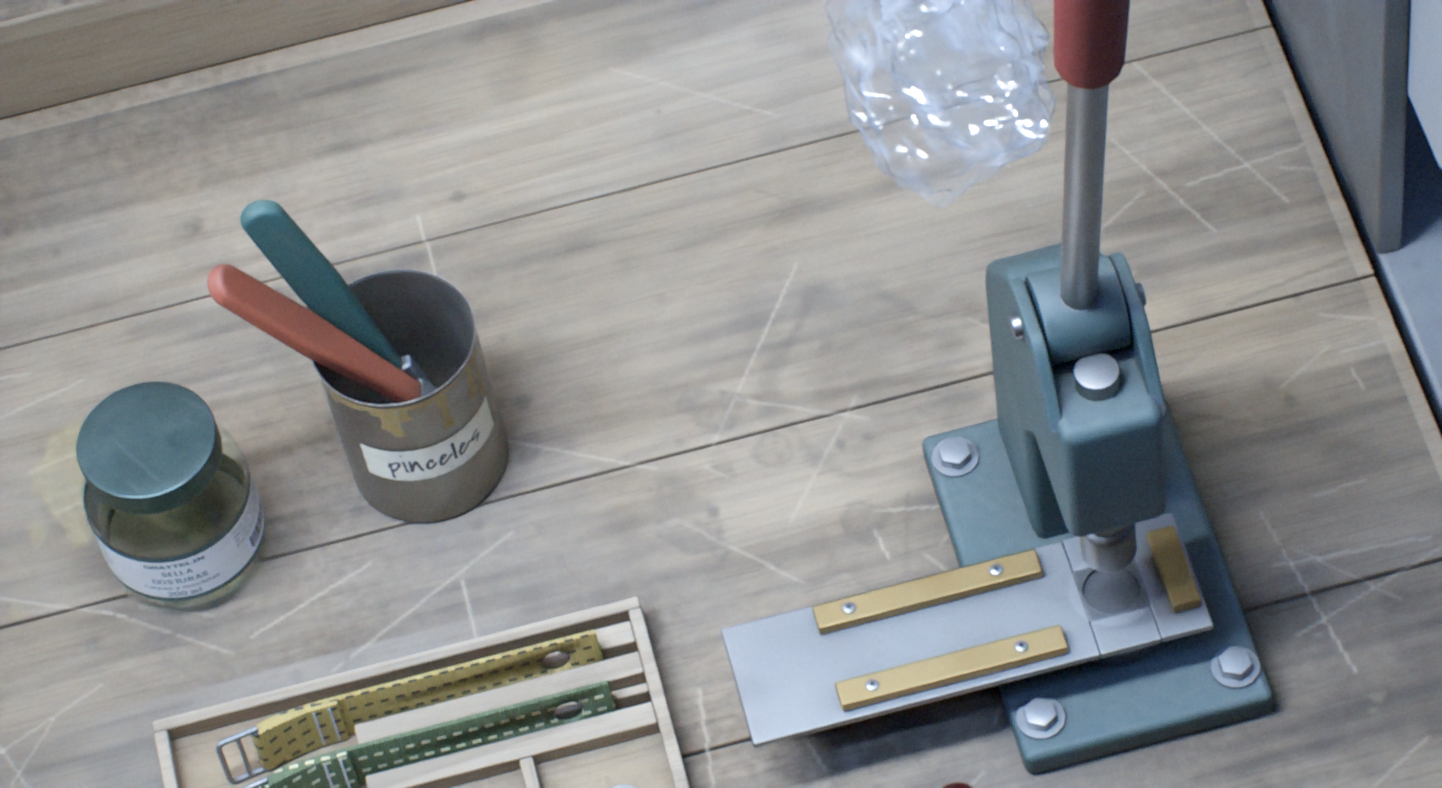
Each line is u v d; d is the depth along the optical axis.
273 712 1.870
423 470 1.887
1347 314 1.932
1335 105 1.953
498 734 1.841
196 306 2.007
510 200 2.022
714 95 2.044
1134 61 2.029
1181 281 1.952
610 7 2.081
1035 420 1.740
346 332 1.872
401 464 1.882
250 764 1.859
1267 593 1.856
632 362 1.961
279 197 2.039
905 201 1.995
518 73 2.065
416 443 1.869
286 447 1.956
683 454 1.930
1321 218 1.963
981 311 1.955
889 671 1.796
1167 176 1.986
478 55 2.074
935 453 1.894
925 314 1.958
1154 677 1.820
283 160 2.051
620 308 1.979
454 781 1.838
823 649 1.812
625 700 1.848
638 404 1.948
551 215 2.014
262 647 1.898
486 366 1.892
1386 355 1.918
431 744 1.837
